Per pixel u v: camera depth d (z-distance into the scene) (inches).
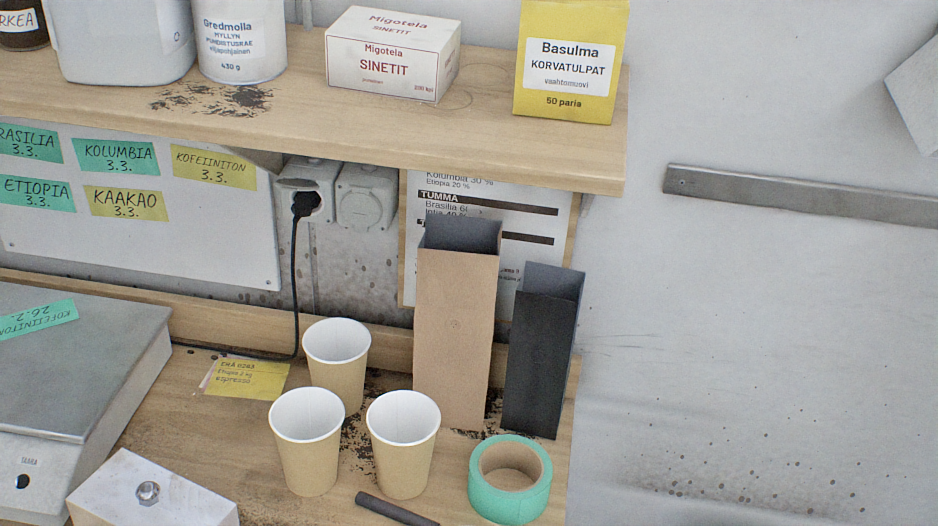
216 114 33.84
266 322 50.72
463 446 47.15
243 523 42.55
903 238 42.80
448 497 44.45
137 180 47.57
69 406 43.13
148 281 52.39
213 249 49.53
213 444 46.30
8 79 35.16
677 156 42.18
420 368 45.56
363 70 35.29
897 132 39.77
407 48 34.28
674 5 38.06
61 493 41.05
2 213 50.48
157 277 52.09
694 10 38.05
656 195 43.59
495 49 40.10
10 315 48.03
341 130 33.40
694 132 41.33
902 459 51.08
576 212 44.52
